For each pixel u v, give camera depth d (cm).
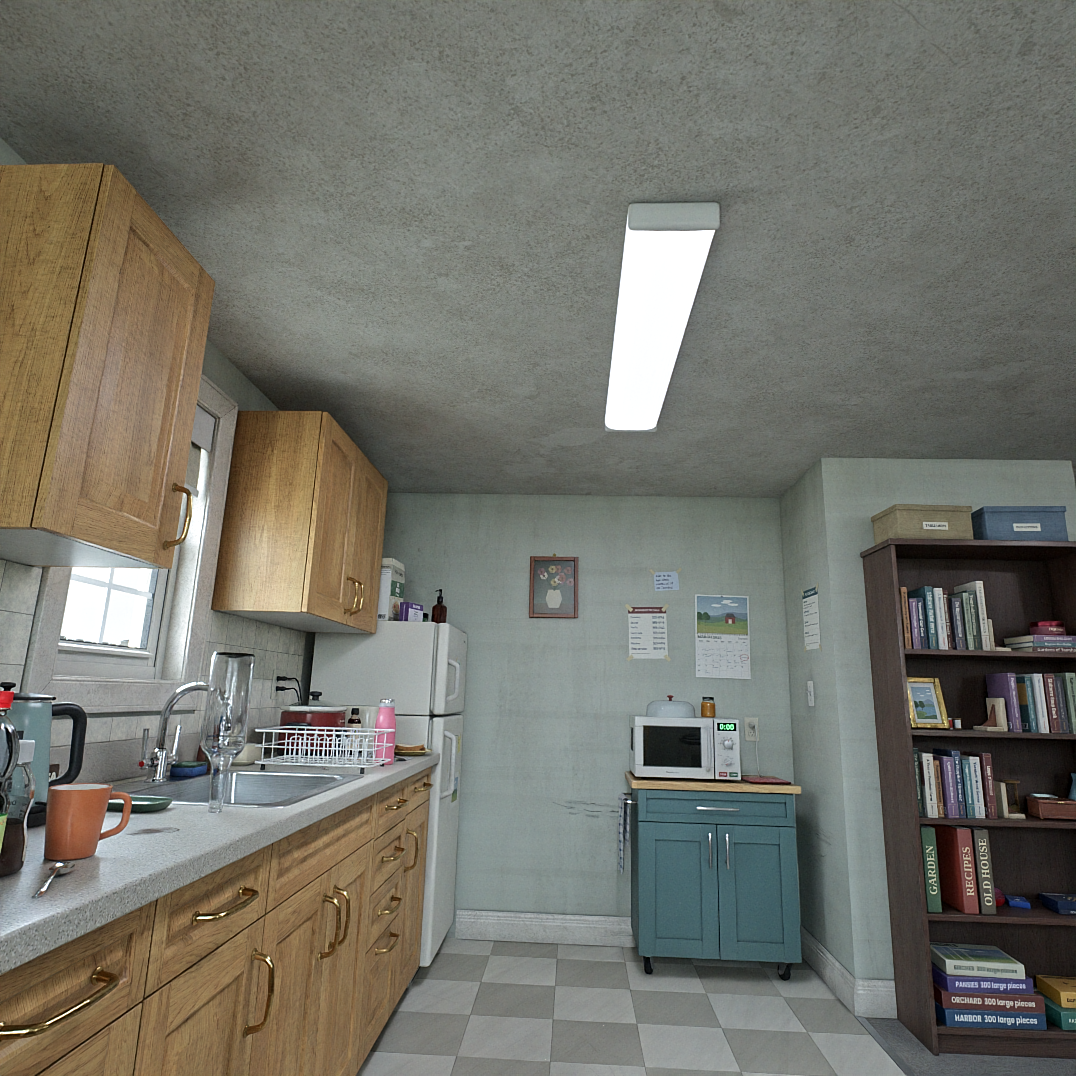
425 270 183.8
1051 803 255.9
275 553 231.5
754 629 364.0
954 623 270.3
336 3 112.5
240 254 179.1
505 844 345.8
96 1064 86.7
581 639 367.1
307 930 157.6
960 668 289.0
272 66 124.3
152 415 142.8
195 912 109.3
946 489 309.2
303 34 118.1
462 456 327.6
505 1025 248.8
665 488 368.3
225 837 116.5
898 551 287.3
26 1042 75.7
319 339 221.7
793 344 216.3
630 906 336.6
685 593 370.1
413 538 384.2
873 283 183.7
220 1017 118.0
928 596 273.4
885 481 311.4
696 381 243.5
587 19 114.1
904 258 172.9
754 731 351.6
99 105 133.7
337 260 180.5
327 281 190.0
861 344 215.1
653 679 360.7
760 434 290.1
